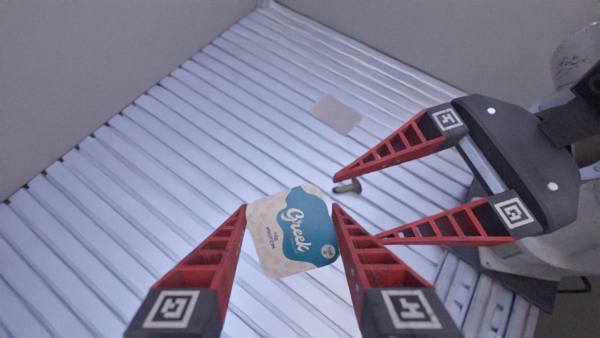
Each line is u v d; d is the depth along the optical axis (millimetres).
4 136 440
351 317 428
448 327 102
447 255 458
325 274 456
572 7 451
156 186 531
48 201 497
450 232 190
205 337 107
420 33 626
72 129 529
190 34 643
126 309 422
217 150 560
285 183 531
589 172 208
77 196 504
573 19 460
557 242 359
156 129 579
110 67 524
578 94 171
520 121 202
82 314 417
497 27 531
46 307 419
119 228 479
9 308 417
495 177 203
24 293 427
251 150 563
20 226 474
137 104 613
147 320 108
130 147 556
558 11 464
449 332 100
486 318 407
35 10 386
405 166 559
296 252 193
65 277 439
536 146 193
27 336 401
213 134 578
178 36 617
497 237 177
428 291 118
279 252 195
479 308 413
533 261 384
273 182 532
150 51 578
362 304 124
